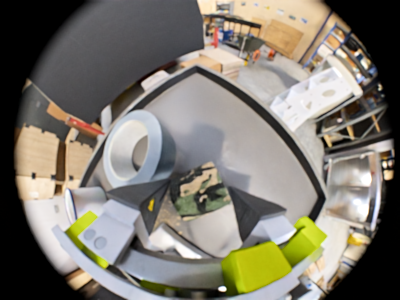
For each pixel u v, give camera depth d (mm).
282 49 1471
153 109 157
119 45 276
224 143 134
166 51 589
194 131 141
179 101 157
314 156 811
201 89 162
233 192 83
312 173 96
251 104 139
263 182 117
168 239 88
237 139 135
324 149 794
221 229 104
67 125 512
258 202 54
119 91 626
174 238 90
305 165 106
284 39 1205
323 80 375
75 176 407
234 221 106
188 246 90
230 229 103
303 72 1388
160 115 152
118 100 1242
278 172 119
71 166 392
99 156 133
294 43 1052
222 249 94
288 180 114
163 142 91
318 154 809
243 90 130
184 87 167
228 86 148
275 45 1542
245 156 128
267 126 138
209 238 101
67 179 302
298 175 114
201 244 99
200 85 166
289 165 120
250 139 134
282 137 127
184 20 347
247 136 135
